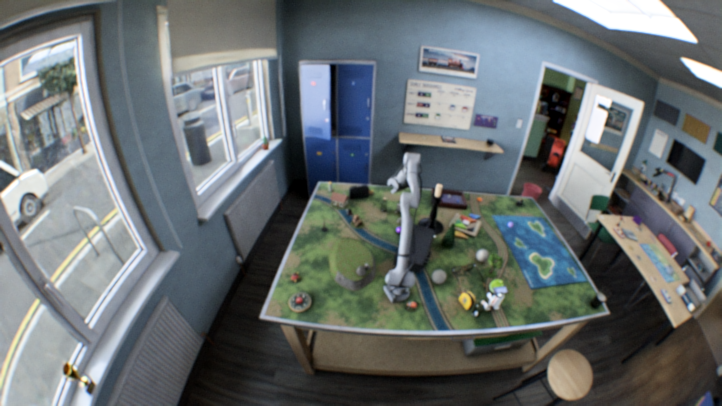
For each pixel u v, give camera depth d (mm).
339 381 1486
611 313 1791
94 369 502
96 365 524
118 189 853
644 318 1616
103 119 706
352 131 2742
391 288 1128
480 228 1569
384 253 1355
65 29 302
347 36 2529
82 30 397
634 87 2316
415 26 2423
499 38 2389
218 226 1797
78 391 363
